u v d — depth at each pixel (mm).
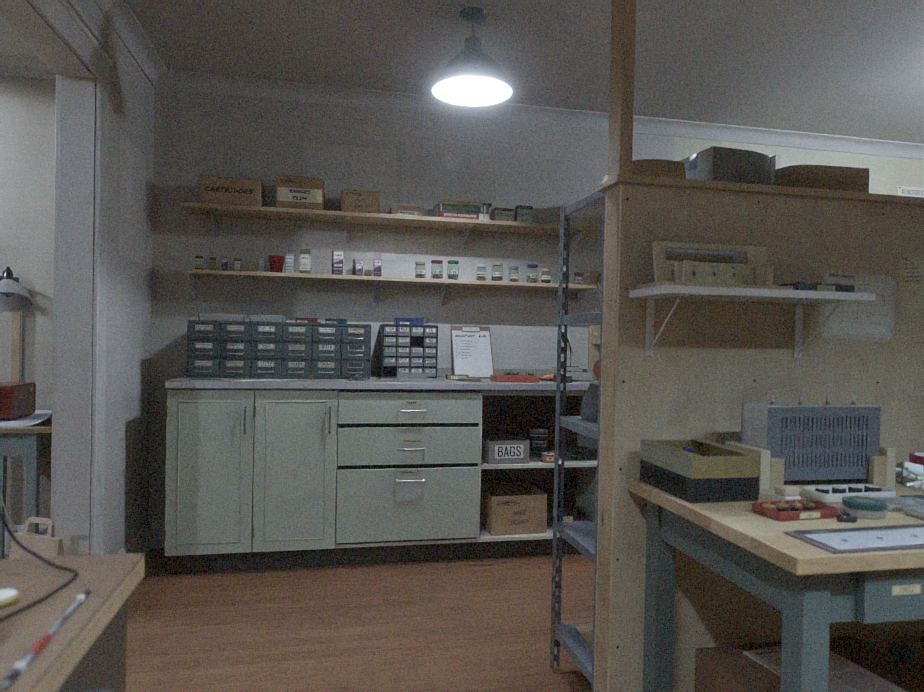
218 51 3062
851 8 2554
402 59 3108
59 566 908
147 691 2024
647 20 2683
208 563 3054
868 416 1617
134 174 3028
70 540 2509
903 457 1899
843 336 1849
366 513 3126
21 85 3219
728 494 1464
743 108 3658
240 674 2136
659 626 1636
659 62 3081
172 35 2908
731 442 1659
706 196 1754
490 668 2209
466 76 2502
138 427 3168
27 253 3238
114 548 2834
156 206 3356
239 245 3443
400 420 3151
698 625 1773
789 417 1571
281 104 3473
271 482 3033
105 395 2682
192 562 3040
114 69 2721
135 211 3054
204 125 3396
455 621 2571
